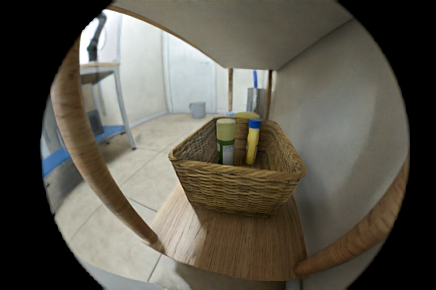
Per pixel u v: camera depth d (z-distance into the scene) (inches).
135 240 11.26
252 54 17.38
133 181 21.91
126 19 28.66
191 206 10.76
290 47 11.56
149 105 70.39
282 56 16.02
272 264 5.86
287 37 9.01
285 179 6.08
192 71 72.05
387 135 2.57
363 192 3.87
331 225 5.81
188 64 69.86
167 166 27.72
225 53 17.60
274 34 9.00
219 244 7.55
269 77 30.04
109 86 38.59
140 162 28.65
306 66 11.66
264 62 22.04
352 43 3.48
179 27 7.75
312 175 10.43
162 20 5.92
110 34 16.91
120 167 25.88
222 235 8.25
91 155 3.06
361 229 2.02
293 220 9.00
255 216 9.44
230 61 23.44
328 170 7.89
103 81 34.40
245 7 5.16
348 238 2.45
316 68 9.38
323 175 8.51
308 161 11.72
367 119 3.98
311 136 11.51
